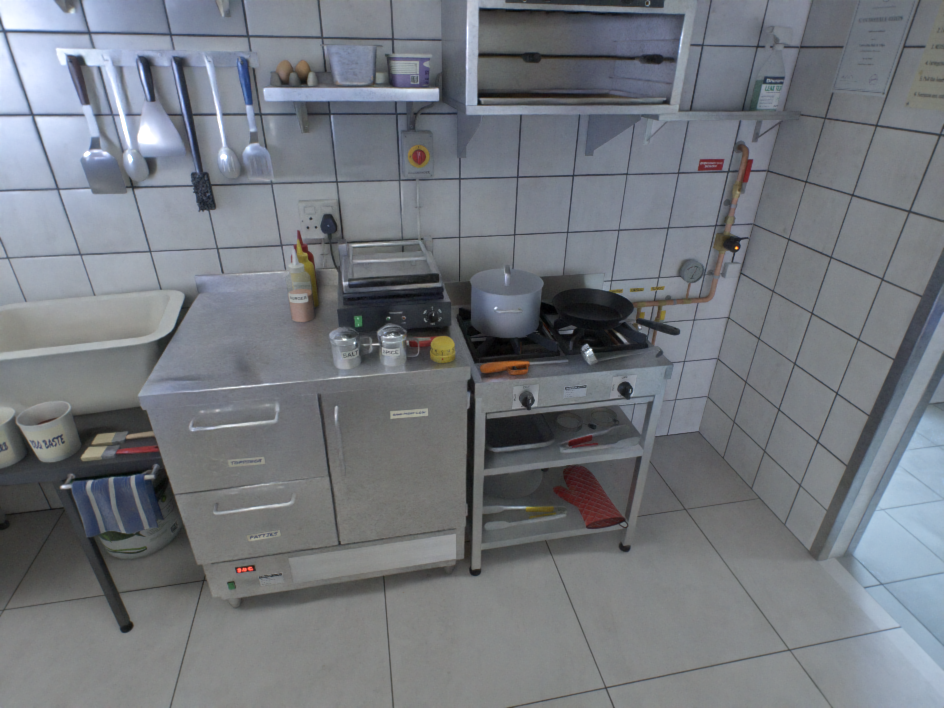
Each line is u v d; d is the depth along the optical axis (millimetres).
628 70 1663
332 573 1729
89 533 1429
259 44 1560
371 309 1541
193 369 1400
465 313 1849
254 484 1487
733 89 1891
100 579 1585
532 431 1839
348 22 1577
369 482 1556
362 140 1734
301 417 1410
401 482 1579
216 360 1442
